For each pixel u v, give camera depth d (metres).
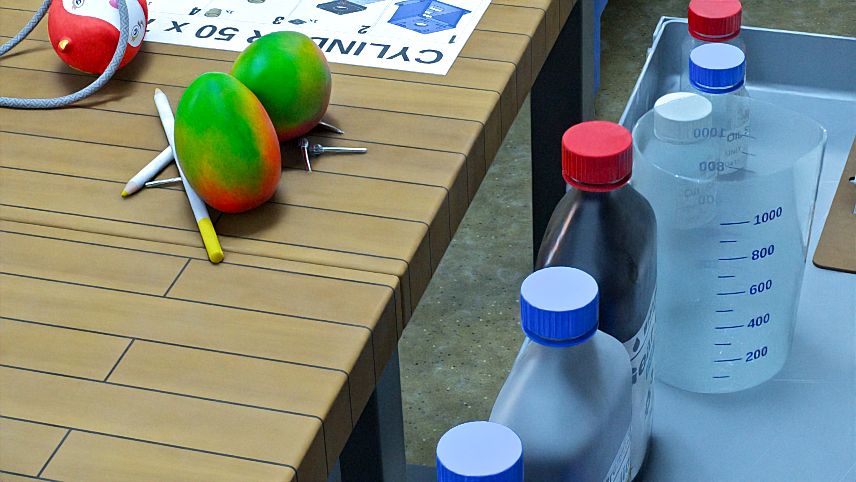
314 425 1.056
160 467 1.032
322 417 1.063
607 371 0.979
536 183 1.857
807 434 1.187
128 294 1.165
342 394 1.089
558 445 0.946
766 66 1.527
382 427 1.301
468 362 2.572
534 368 0.957
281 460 1.032
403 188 1.249
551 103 1.803
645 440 1.139
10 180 1.278
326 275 1.172
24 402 1.083
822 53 1.506
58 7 1.357
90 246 1.210
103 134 1.322
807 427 1.192
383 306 1.146
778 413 1.204
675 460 1.172
